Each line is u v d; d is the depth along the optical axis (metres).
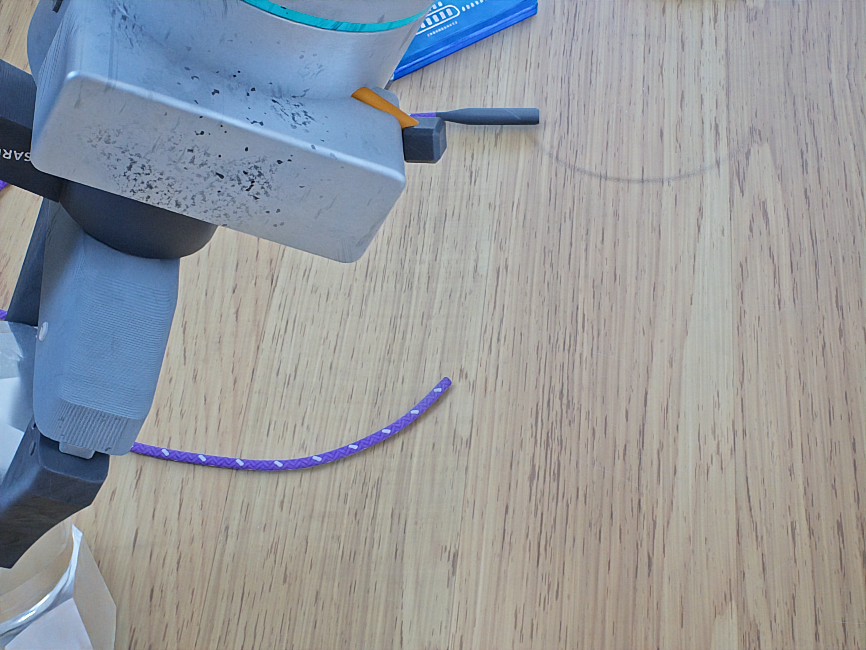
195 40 0.547
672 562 0.824
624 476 0.857
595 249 0.956
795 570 0.819
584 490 0.852
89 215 0.619
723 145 1.007
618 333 0.916
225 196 0.560
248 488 0.856
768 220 0.967
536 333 0.918
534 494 0.851
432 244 0.961
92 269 0.614
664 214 0.972
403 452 0.869
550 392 0.892
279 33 0.543
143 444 0.869
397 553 0.830
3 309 0.936
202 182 0.556
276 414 0.886
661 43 1.067
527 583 0.818
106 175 0.552
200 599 0.816
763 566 0.821
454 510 0.845
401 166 0.563
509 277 0.944
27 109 0.612
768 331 0.915
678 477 0.855
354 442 0.867
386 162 0.560
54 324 0.617
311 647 0.798
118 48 0.541
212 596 0.817
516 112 1.016
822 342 0.910
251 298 0.938
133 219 0.615
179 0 0.542
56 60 0.549
